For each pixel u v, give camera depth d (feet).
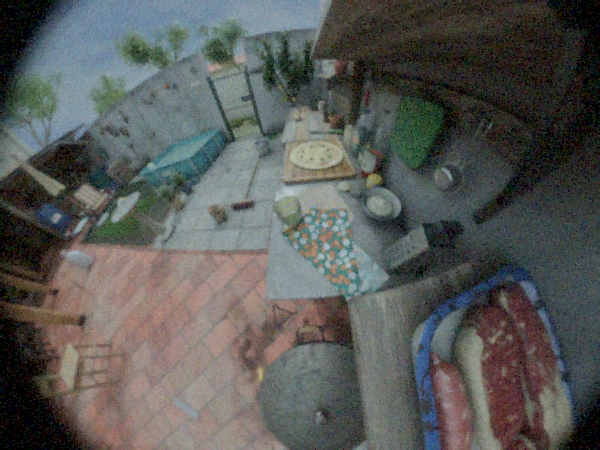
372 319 0.375
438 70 0.623
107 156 5.833
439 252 0.727
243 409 1.415
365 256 1.251
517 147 0.305
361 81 1.924
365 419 0.182
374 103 1.756
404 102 0.963
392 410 0.182
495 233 0.494
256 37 4.307
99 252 3.173
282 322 2.674
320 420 0.564
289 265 1.233
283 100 6.389
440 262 0.944
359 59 1.344
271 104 7.831
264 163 7.147
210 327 2.594
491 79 0.324
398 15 0.207
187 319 2.593
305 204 1.667
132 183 7.284
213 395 1.483
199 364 1.911
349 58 1.338
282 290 1.091
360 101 2.241
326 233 1.388
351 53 0.988
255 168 6.774
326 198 1.724
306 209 1.620
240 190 5.862
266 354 2.380
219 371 1.920
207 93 6.128
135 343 1.631
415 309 0.378
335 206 1.644
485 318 0.233
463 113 0.545
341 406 0.709
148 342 1.822
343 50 0.876
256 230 4.588
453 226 0.607
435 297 0.393
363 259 1.242
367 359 0.297
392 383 0.238
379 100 1.599
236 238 4.376
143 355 1.519
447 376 0.169
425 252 0.736
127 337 1.629
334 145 2.387
